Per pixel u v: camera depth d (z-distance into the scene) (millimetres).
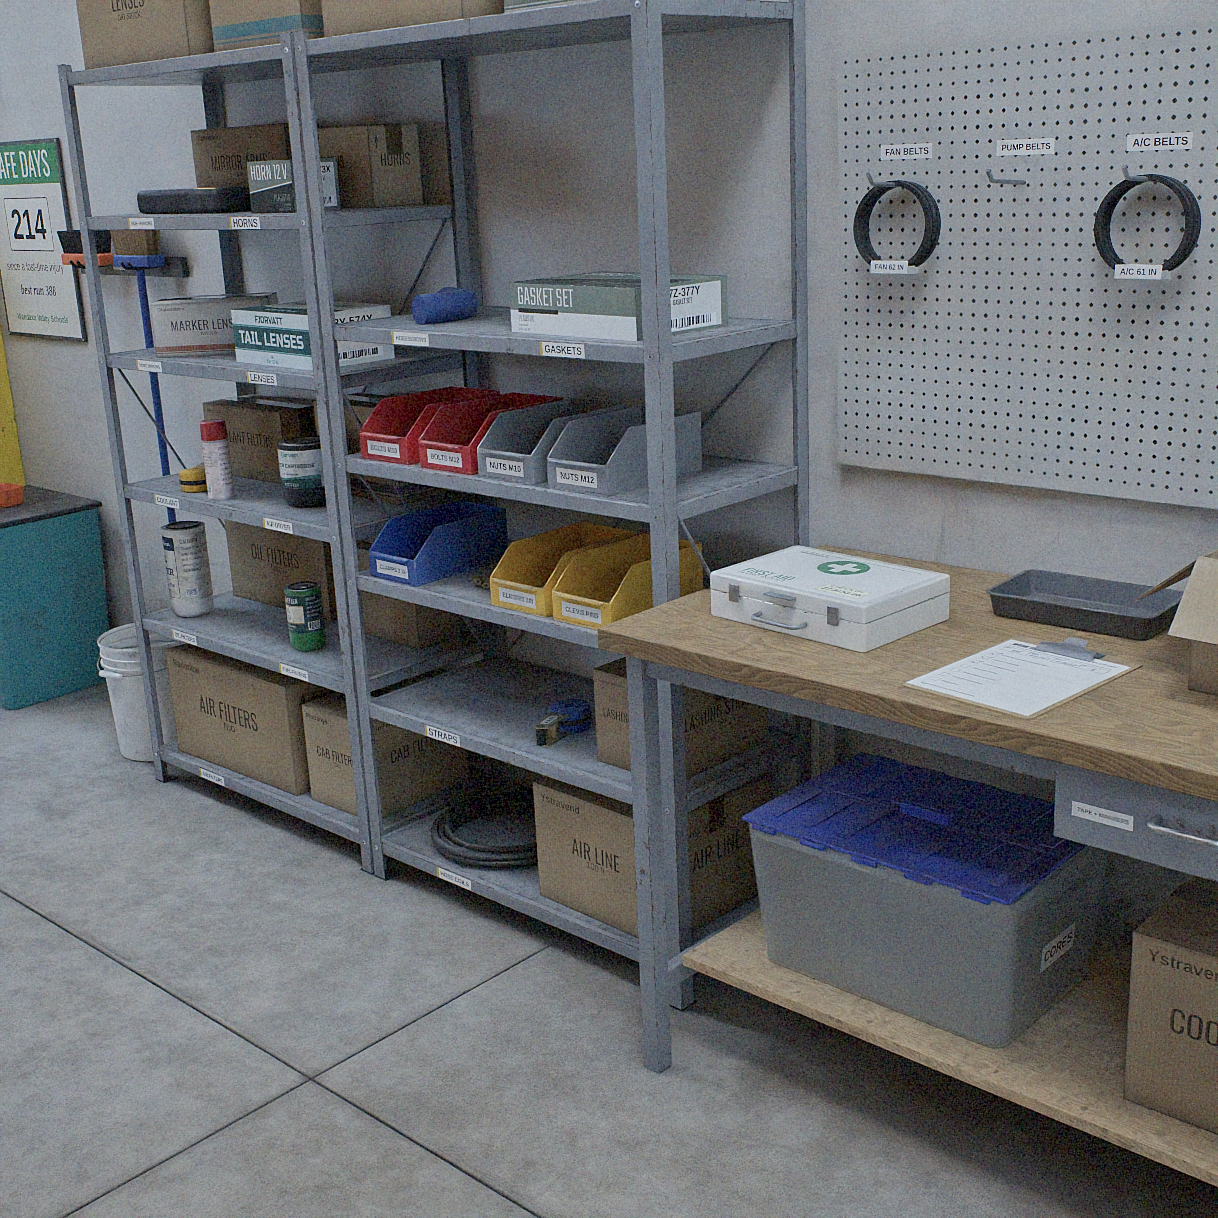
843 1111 2809
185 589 4270
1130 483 2683
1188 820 2053
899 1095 2848
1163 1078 2382
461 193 3666
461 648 3933
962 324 2832
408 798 3963
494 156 3588
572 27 2834
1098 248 2567
